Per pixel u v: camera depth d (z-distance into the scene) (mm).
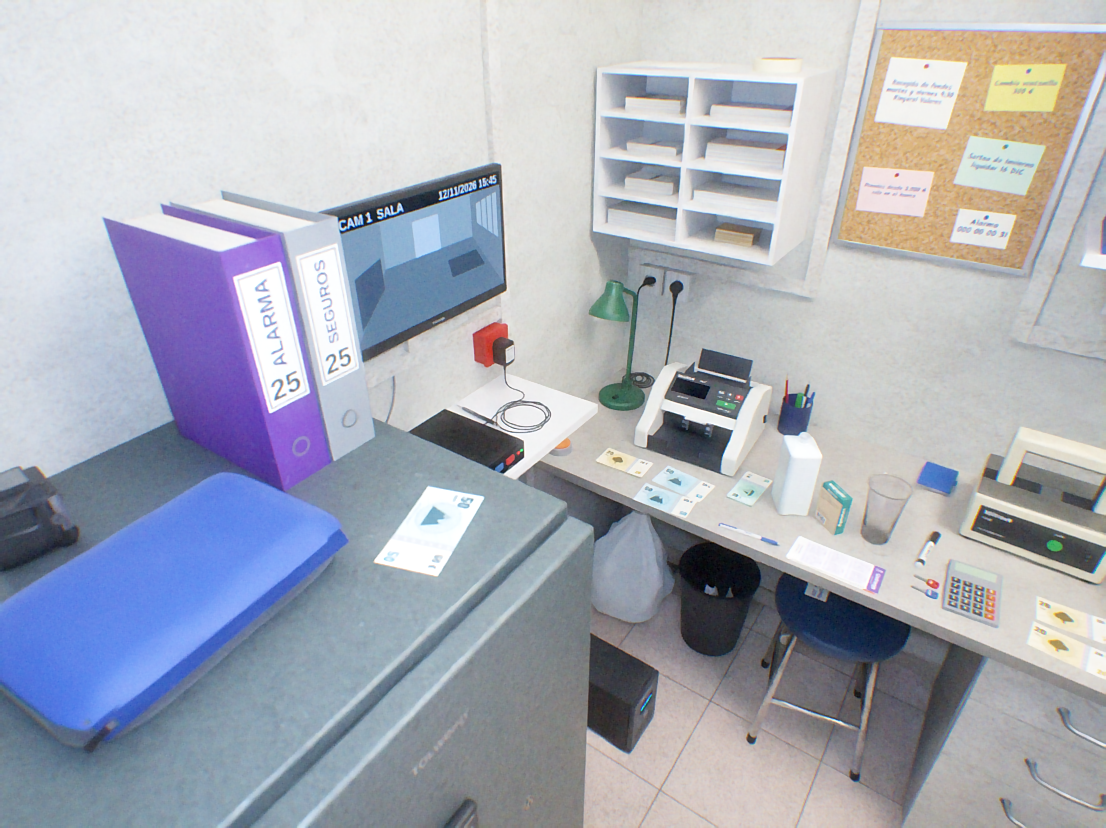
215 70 927
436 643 685
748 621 2316
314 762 581
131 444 956
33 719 591
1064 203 1402
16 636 598
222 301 736
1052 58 1320
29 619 612
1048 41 1312
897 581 1447
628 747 1896
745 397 1799
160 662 583
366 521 811
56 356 872
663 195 1728
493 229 1375
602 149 1734
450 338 1482
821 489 1583
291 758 560
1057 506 1446
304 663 639
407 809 652
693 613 2118
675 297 1989
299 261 777
